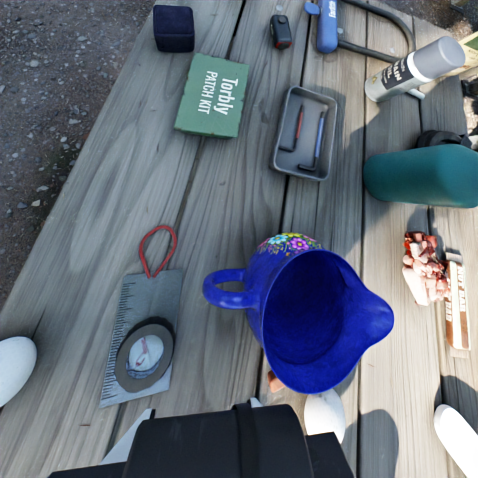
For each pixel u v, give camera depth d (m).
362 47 0.468
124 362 0.226
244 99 0.373
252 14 0.433
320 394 0.260
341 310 0.243
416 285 0.326
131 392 0.223
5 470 0.196
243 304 0.204
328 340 0.231
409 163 0.314
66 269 0.246
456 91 0.551
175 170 0.309
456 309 0.355
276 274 0.204
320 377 0.196
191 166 0.317
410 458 0.288
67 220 0.259
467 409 0.328
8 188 0.808
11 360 0.194
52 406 0.214
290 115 0.386
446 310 0.360
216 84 0.336
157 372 0.231
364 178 0.388
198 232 0.295
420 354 0.332
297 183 0.356
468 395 0.335
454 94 0.545
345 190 0.378
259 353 0.275
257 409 0.085
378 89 0.428
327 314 0.258
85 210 0.266
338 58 0.466
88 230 0.262
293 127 0.381
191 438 0.072
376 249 0.362
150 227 0.280
